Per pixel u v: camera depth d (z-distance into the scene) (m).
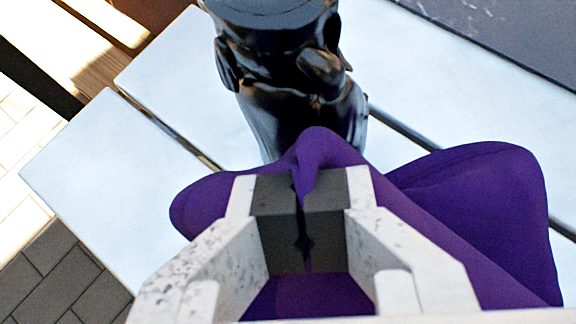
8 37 0.830
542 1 0.227
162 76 0.245
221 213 0.123
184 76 0.243
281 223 0.084
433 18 0.232
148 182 0.220
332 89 0.116
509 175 0.174
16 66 0.434
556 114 0.205
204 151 0.223
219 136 0.225
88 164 0.229
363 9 0.245
